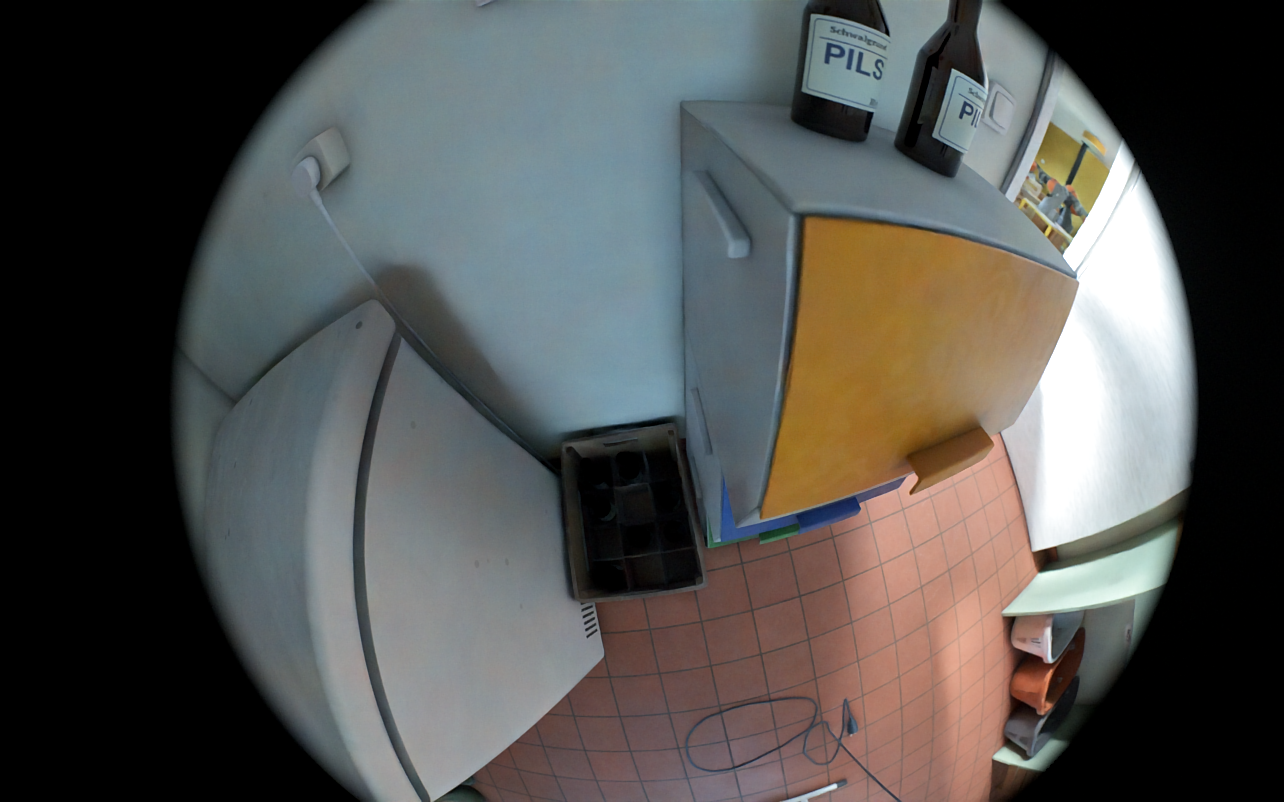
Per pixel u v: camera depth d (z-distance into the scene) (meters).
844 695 0.627
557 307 0.433
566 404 0.677
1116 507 0.288
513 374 0.545
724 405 0.292
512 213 0.285
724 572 0.853
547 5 0.088
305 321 0.249
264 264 0.122
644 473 0.984
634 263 0.396
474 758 0.134
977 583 0.733
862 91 0.109
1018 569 0.712
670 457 1.003
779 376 0.150
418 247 0.270
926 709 0.525
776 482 0.199
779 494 0.210
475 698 0.205
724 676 0.699
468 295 0.365
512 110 0.179
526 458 0.591
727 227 0.147
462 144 0.189
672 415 0.822
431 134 0.162
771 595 0.814
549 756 0.519
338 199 0.153
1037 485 0.757
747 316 0.179
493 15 0.077
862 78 0.100
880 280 0.113
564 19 0.108
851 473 0.214
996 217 0.126
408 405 0.270
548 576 0.547
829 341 0.131
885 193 0.107
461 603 0.272
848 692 0.630
